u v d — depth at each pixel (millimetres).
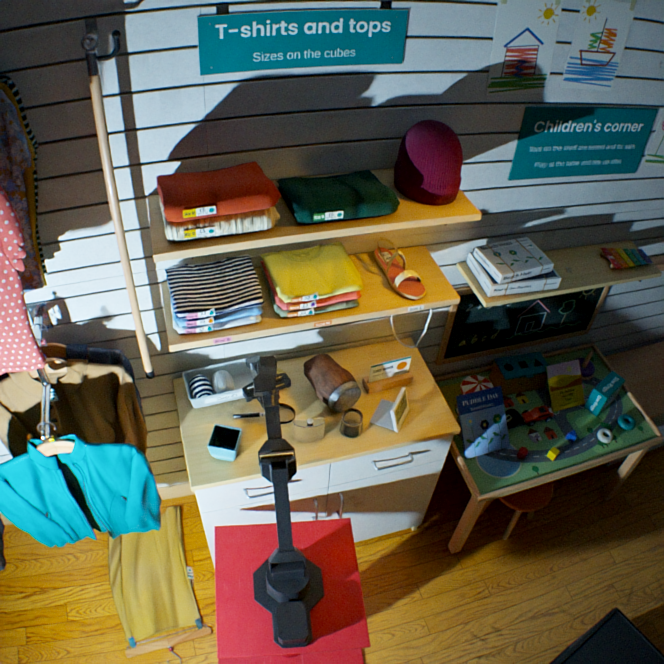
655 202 2153
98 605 2149
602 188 2017
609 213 2120
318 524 1848
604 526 2528
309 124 1545
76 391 1760
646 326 2754
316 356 1988
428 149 1484
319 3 1323
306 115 1524
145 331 1864
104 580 2230
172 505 2518
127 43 1255
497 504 2610
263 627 1589
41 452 1592
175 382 2023
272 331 1638
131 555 2314
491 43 1516
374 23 1389
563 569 2373
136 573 2259
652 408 2512
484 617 2215
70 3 1148
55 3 1136
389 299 1748
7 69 1198
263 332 1630
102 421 1898
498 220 1980
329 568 1739
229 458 1773
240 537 1797
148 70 1316
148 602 2173
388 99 1558
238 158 1554
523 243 2013
